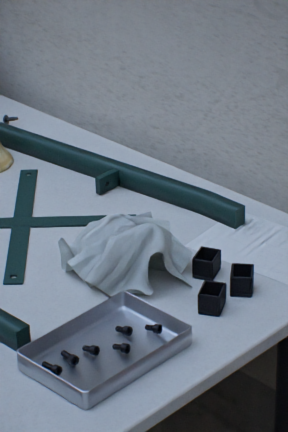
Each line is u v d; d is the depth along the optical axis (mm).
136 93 1653
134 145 1694
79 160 1584
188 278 1370
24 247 1429
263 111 1503
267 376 1674
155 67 1609
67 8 1689
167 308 1319
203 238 1443
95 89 1709
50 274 1383
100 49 1672
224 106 1546
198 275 1364
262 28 1456
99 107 1717
